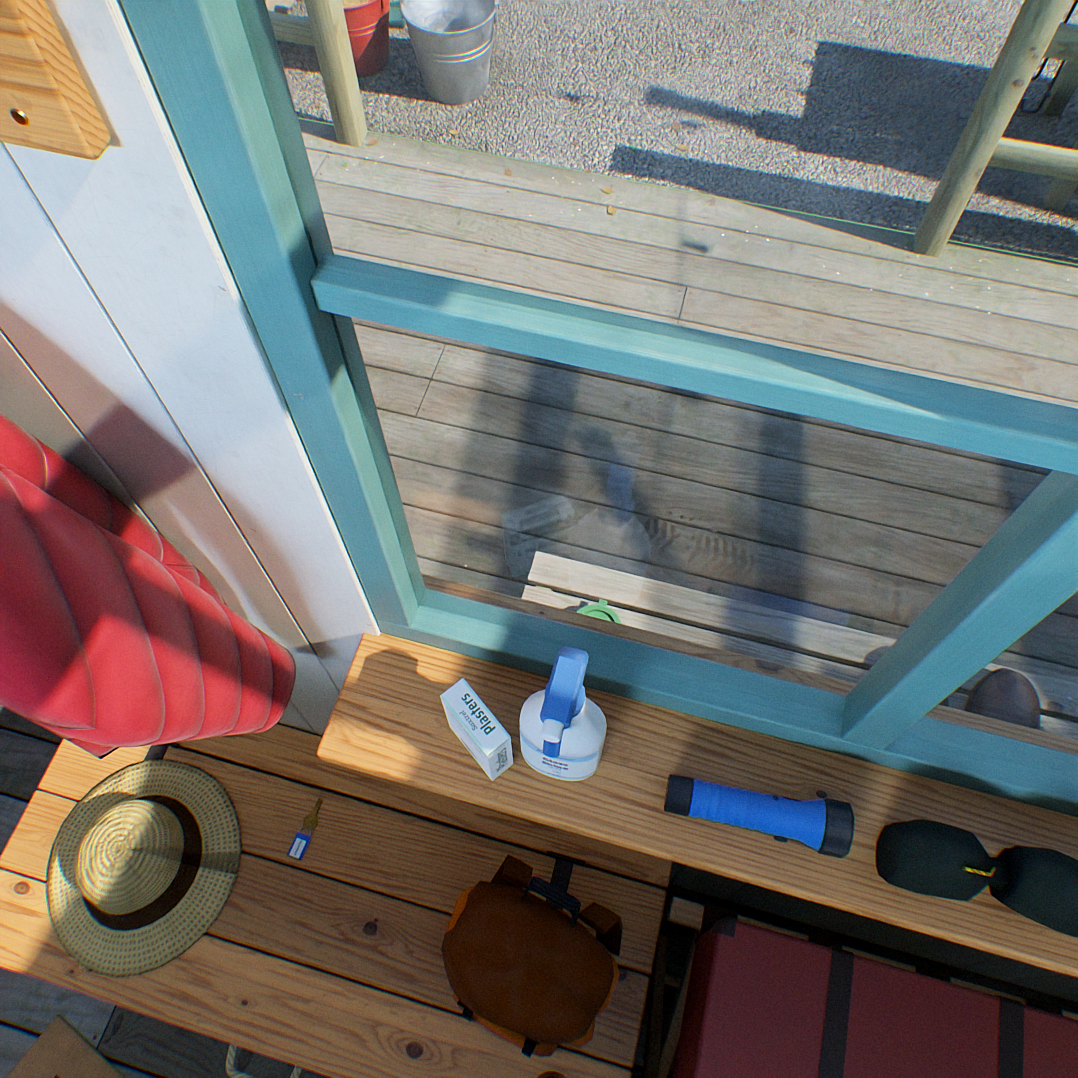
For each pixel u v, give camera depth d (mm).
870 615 2059
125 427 694
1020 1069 1080
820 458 2264
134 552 708
